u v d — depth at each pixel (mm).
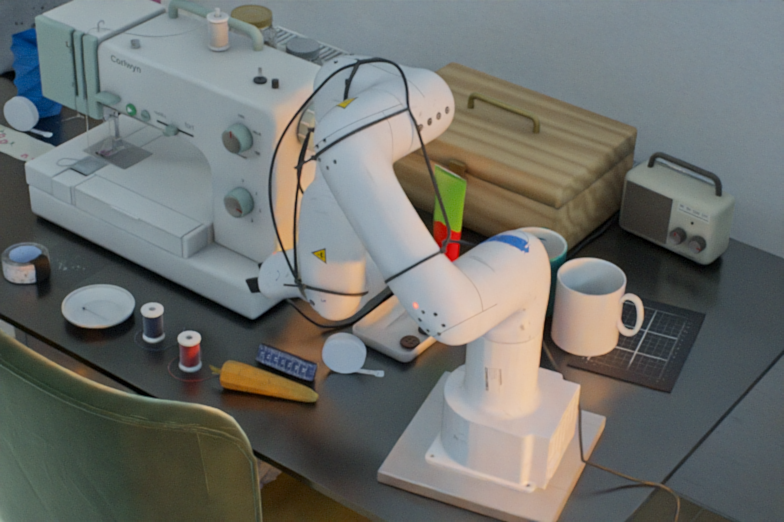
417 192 2255
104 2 2123
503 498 1748
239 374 1893
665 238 2186
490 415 1746
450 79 2334
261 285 1877
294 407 1889
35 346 2212
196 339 1921
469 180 2185
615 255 2190
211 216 2071
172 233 2035
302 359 1933
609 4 2479
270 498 2075
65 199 2142
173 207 2085
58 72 2099
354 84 1685
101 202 2097
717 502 2808
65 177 2143
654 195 2167
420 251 1580
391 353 1971
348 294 1767
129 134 2240
